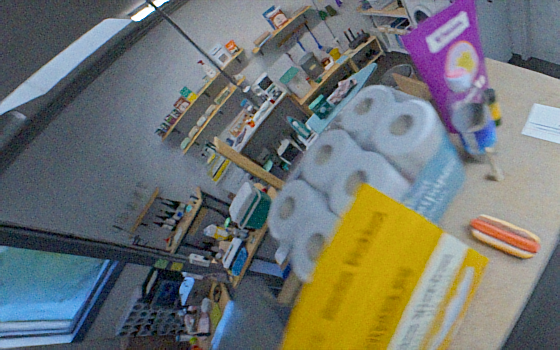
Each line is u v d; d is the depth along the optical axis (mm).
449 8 352
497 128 550
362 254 146
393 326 160
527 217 451
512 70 646
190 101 1116
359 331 120
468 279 325
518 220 448
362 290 133
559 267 2059
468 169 500
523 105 582
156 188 921
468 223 446
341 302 128
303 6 2069
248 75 1806
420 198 344
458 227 442
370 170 281
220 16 1155
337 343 113
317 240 248
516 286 391
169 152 1036
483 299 380
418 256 175
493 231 403
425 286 200
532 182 485
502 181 487
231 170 1670
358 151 332
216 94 1460
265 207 1279
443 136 354
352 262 142
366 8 2867
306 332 112
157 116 841
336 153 295
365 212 161
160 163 949
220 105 1471
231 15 1270
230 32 1350
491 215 453
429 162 333
